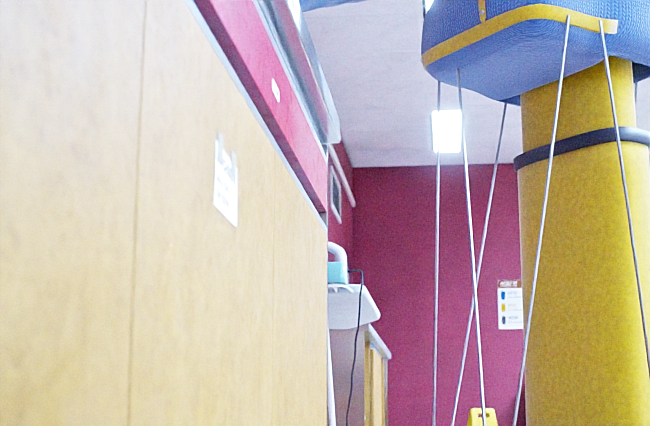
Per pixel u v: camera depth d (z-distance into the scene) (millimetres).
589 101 2100
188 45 776
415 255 8999
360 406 4624
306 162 1434
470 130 8106
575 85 2134
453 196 9071
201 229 806
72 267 523
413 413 8714
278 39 1248
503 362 8719
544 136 2195
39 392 474
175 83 736
